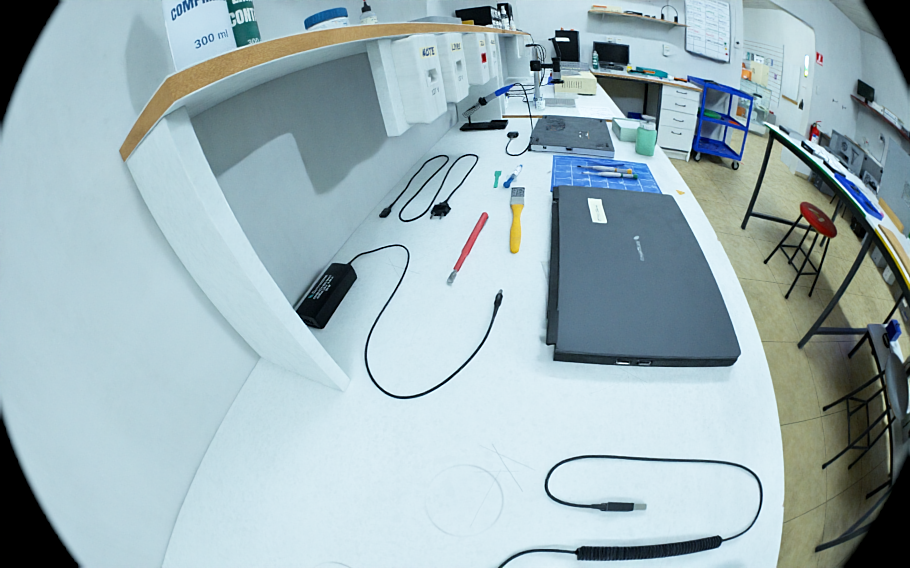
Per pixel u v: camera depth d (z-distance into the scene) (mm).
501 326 360
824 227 719
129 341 171
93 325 126
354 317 403
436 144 884
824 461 357
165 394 209
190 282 256
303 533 191
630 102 2608
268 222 370
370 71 529
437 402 298
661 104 2075
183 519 166
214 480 221
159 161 130
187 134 122
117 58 90
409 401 302
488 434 265
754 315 1039
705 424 215
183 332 245
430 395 305
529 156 724
